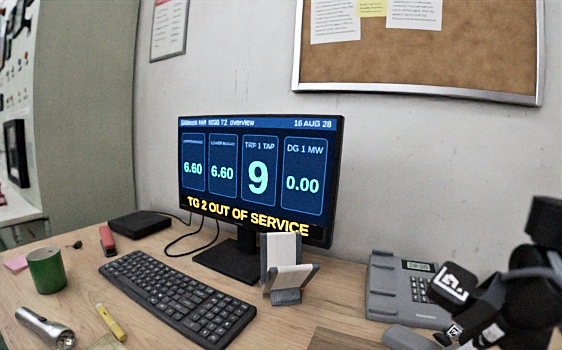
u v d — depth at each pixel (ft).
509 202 1.692
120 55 2.982
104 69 2.808
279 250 1.789
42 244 1.971
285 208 1.910
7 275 1.376
